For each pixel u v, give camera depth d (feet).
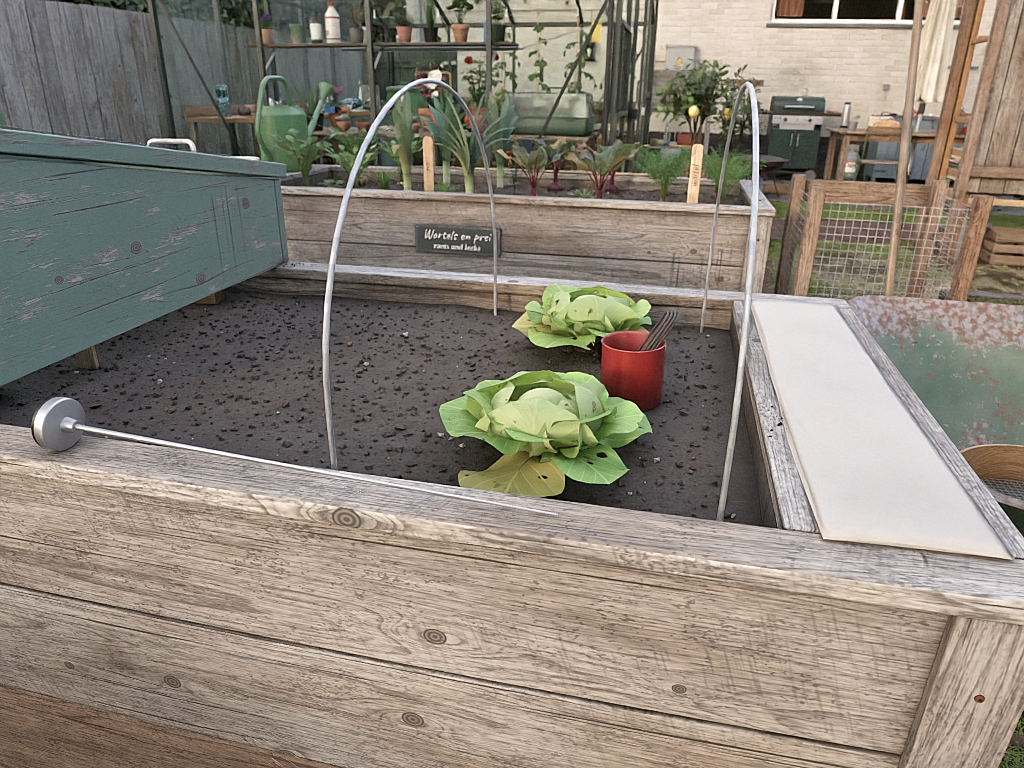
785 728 2.014
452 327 4.068
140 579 2.403
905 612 1.782
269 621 2.333
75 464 2.187
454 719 2.306
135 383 3.242
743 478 2.512
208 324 4.116
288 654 2.370
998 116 14.068
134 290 3.399
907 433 2.414
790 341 3.314
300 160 8.713
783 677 1.946
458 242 8.154
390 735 2.411
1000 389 4.874
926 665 1.827
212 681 2.522
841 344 3.284
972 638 1.709
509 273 8.189
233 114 17.015
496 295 4.246
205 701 2.578
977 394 4.883
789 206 8.421
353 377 3.321
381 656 2.275
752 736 2.048
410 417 2.928
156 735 2.744
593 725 2.175
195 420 2.891
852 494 2.047
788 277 8.732
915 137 22.672
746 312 1.891
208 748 2.696
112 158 3.153
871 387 2.792
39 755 3.017
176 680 2.570
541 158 7.982
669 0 30.065
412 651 2.234
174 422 2.884
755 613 1.885
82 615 2.552
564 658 2.100
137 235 3.381
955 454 2.315
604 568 1.941
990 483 4.414
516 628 2.097
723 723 2.076
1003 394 4.856
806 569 1.744
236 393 3.155
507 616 2.087
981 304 5.150
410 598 2.148
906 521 1.913
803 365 3.023
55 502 2.354
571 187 10.115
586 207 7.697
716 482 2.456
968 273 7.068
